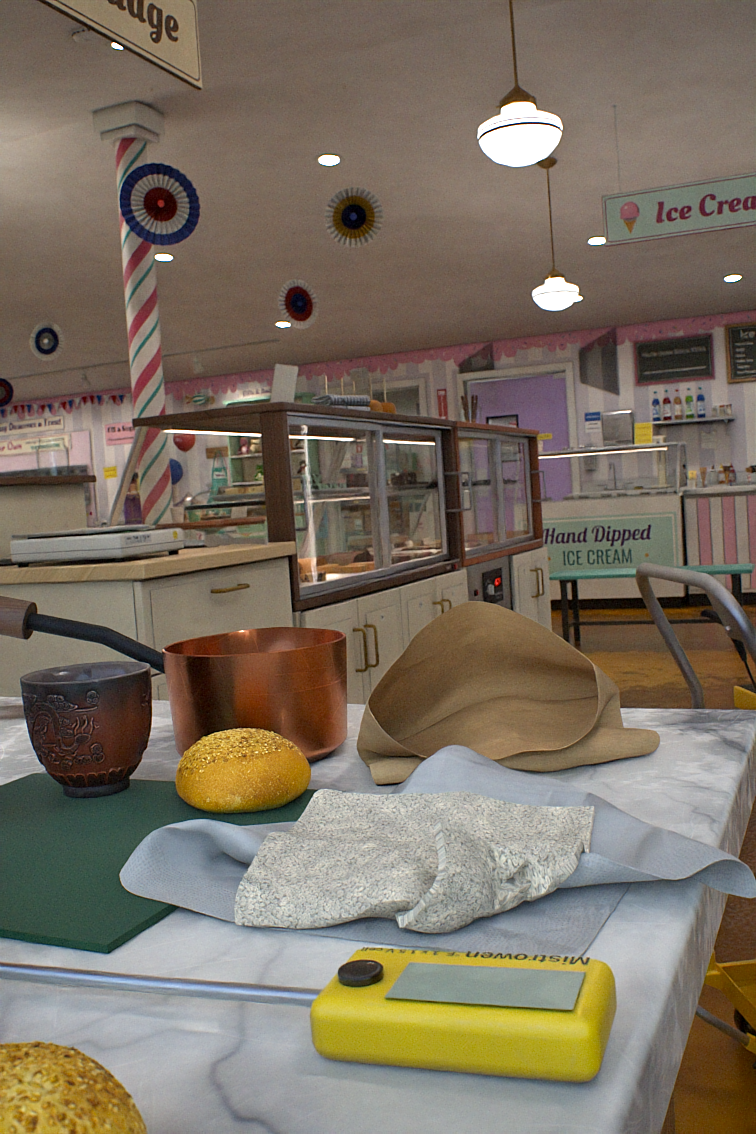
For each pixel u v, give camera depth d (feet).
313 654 2.171
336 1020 1.008
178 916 1.428
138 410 20.859
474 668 2.242
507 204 25.419
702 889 1.426
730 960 7.223
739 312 33.479
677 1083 5.773
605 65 19.219
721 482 33.524
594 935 1.267
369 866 1.382
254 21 16.266
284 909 1.351
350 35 17.739
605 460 35.571
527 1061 0.947
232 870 1.549
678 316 33.999
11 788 2.115
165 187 19.513
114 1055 1.063
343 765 2.190
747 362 33.498
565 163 23.226
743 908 8.084
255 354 38.319
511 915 1.346
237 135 21.898
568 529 27.863
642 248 28.203
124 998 1.191
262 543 9.049
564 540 27.930
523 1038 0.946
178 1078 1.012
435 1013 0.980
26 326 34.717
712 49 18.633
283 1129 0.916
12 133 21.323
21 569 7.767
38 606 7.772
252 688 2.127
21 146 22.213
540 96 20.353
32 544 7.838
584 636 23.174
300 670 2.154
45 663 7.792
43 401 44.634
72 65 17.222
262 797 1.815
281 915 1.349
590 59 19.022
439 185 24.365
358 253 28.586
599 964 1.041
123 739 1.982
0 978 1.225
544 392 36.352
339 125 21.510
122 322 34.434
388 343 37.036
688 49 18.648
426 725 2.248
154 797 1.984
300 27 16.907
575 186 24.400
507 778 1.734
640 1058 1.007
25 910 1.443
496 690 2.273
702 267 29.585
